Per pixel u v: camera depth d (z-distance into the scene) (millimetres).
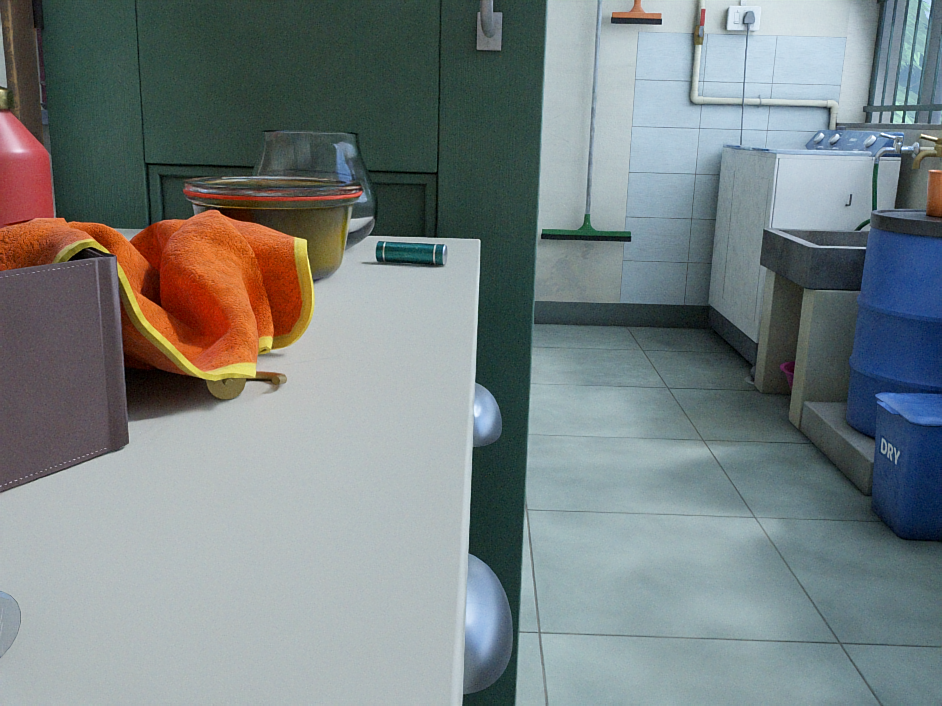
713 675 1612
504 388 898
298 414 319
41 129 876
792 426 2959
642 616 1797
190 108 866
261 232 412
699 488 2436
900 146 3234
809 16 3983
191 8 843
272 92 854
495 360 892
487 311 882
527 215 856
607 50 4034
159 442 288
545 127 4119
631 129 4114
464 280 589
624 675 1604
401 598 199
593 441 2770
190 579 205
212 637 183
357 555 218
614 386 3351
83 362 265
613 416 3010
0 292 239
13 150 611
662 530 2179
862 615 1823
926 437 2083
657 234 4225
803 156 3327
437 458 281
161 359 314
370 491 255
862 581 1960
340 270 614
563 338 4064
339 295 530
